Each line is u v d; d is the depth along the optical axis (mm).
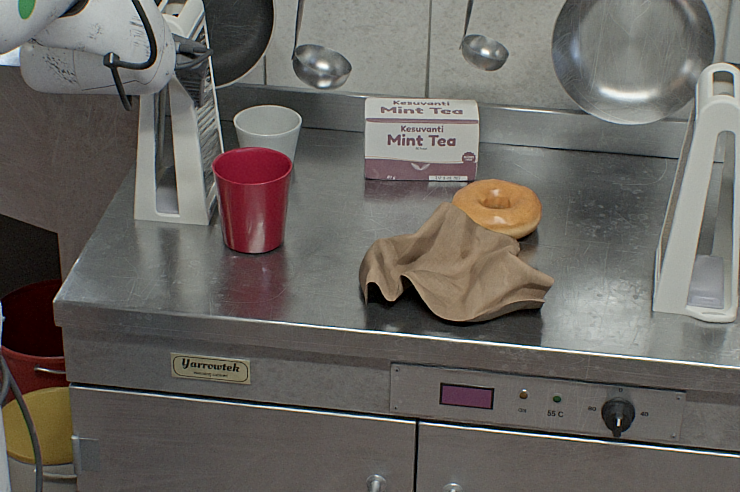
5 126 2272
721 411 1645
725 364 1609
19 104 2250
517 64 1966
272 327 1661
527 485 1726
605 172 1950
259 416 1732
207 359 1703
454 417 1694
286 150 1915
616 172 1950
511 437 1697
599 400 1656
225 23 1893
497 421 1688
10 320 2934
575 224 1841
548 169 1954
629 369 1624
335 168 1945
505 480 1727
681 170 1661
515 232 1786
